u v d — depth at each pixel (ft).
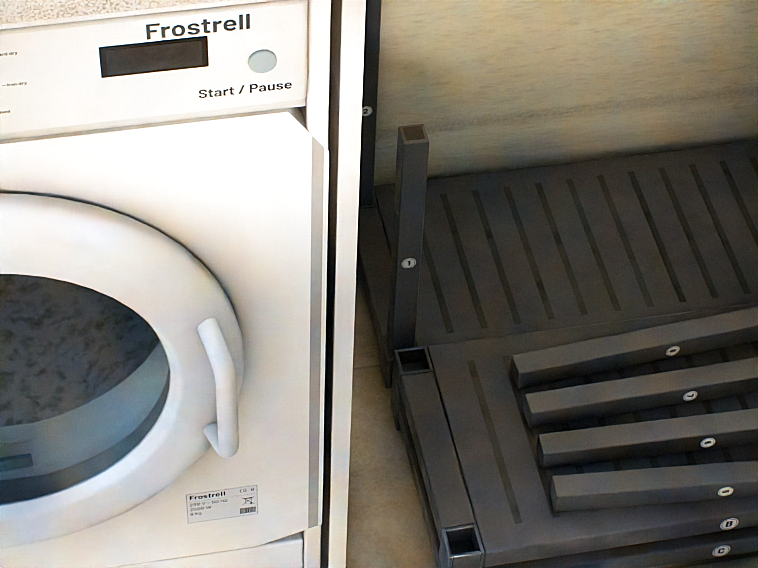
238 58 4.686
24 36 4.507
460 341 7.230
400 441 7.110
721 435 6.658
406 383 6.875
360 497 6.934
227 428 5.316
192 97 4.751
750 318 7.008
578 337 7.044
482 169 7.956
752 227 7.674
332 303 5.513
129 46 4.587
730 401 6.859
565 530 6.464
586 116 7.842
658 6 7.467
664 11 7.493
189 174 4.966
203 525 6.128
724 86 7.867
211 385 5.404
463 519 6.483
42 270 4.939
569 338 7.039
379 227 7.619
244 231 5.163
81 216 4.902
